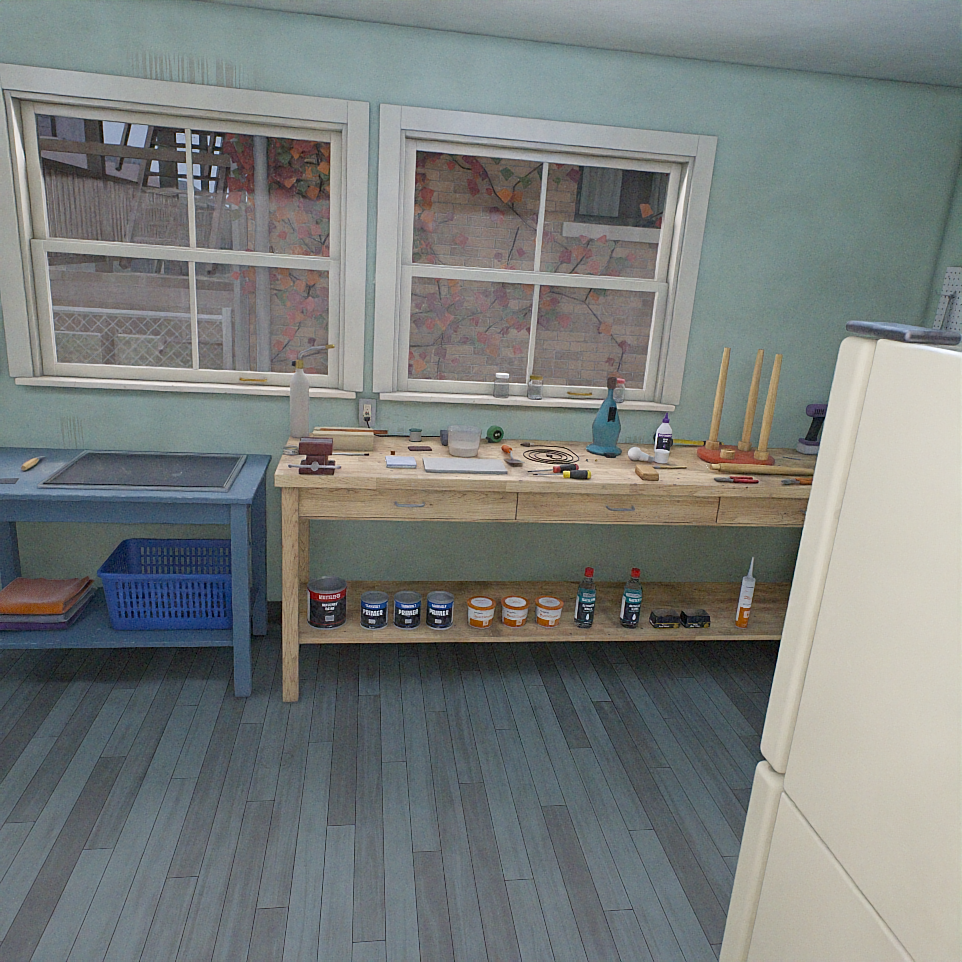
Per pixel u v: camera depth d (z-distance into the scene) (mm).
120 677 2976
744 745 2829
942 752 676
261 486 3167
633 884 2165
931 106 3231
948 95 3228
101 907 1978
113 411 3123
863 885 777
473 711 2915
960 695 658
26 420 3086
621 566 3658
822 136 3203
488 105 2987
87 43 2745
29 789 2366
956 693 662
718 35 2710
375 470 2737
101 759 2517
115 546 3286
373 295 3133
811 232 3315
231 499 2655
